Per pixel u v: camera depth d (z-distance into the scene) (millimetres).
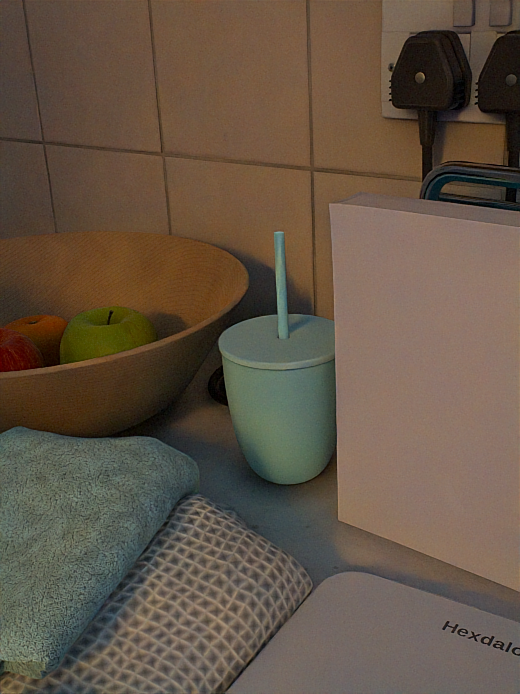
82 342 616
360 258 449
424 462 466
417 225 422
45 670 358
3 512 426
